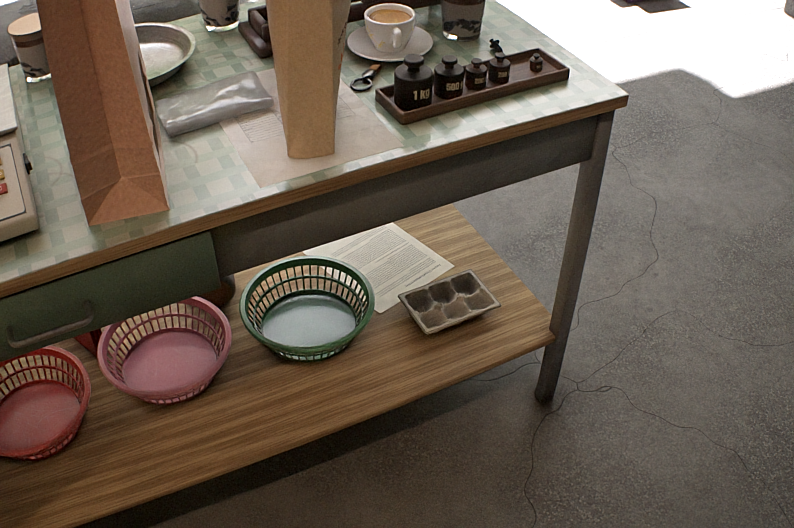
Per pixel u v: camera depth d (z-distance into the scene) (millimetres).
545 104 1204
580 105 1205
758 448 1646
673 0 3424
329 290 1690
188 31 1319
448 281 1679
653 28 3182
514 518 1542
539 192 2323
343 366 1555
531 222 2221
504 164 1230
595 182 1356
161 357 1559
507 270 1757
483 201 2289
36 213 971
